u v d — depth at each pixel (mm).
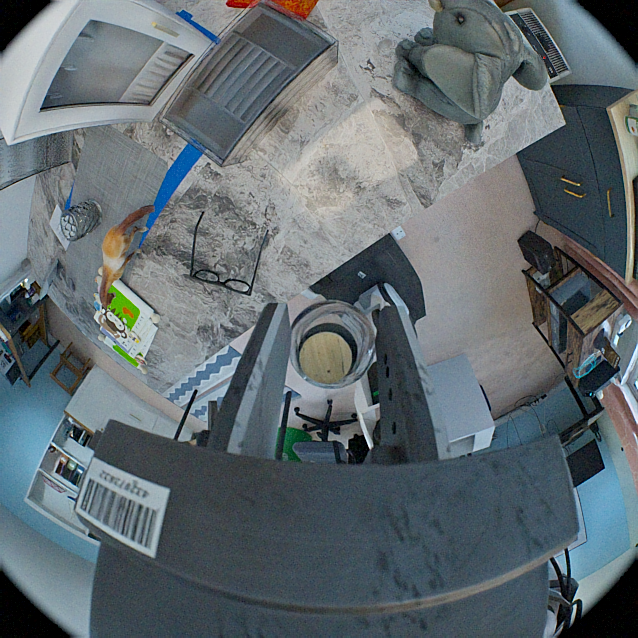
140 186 393
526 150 692
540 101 215
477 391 1417
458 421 1344
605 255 509
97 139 313
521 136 276
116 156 346
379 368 85
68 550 823
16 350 1102
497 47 94
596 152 300
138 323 619
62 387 1937
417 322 1544
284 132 340
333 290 1248
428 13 167
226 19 197
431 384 56
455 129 303
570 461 1228
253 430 53
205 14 182
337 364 70
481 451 2277
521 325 1489
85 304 613
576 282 875
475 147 315
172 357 716
